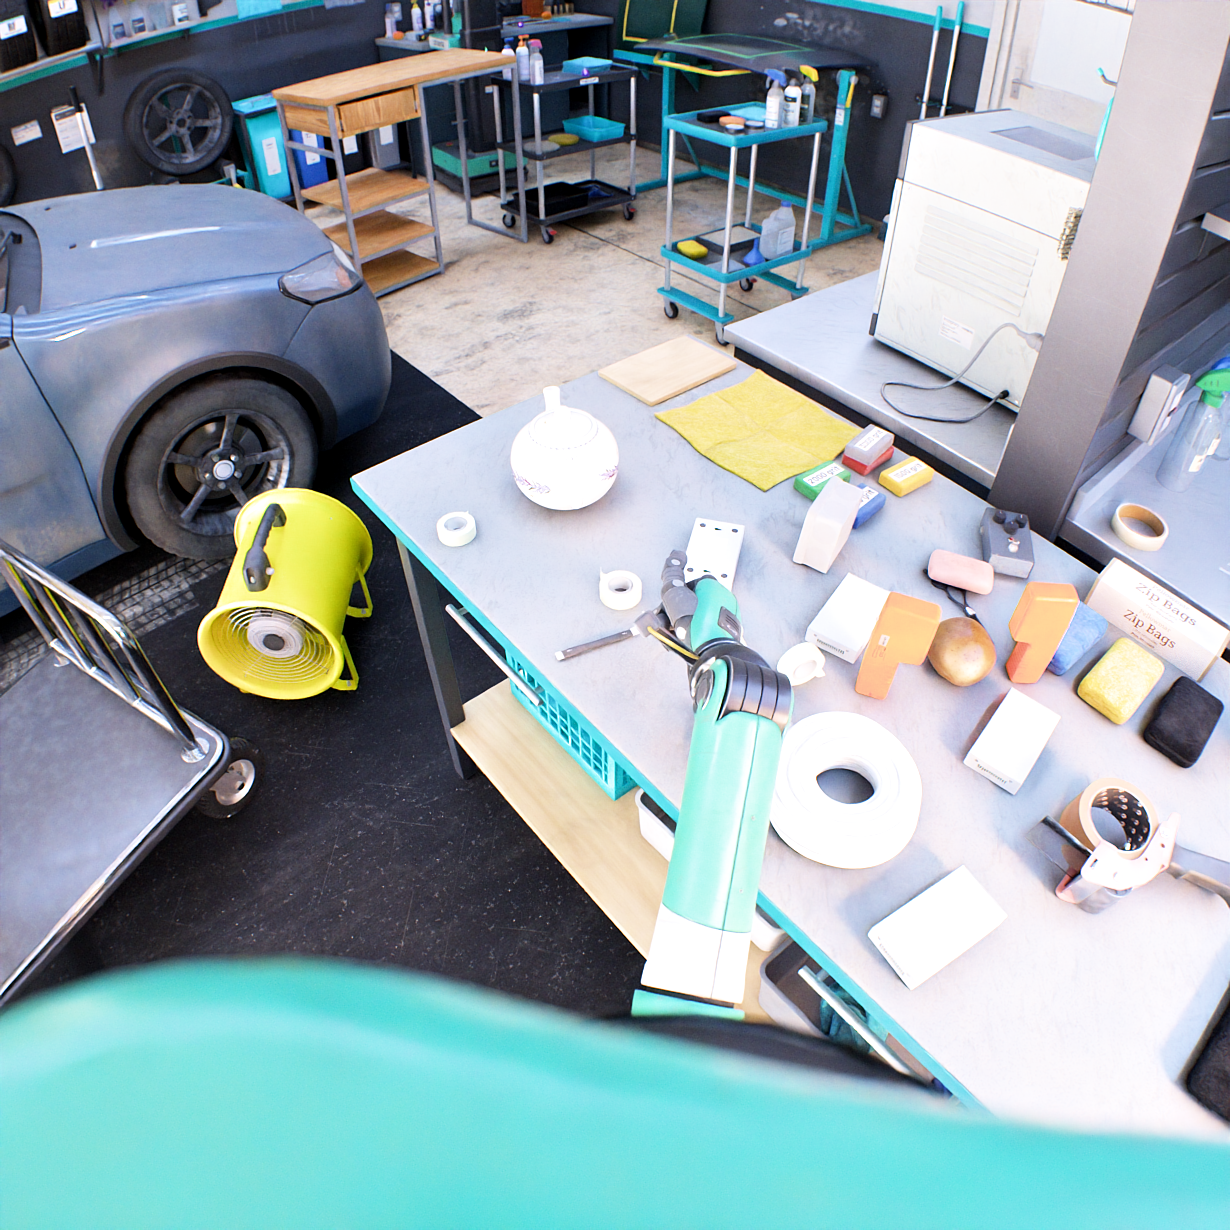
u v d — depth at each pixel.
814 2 3.814
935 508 1.229
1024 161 1.116
